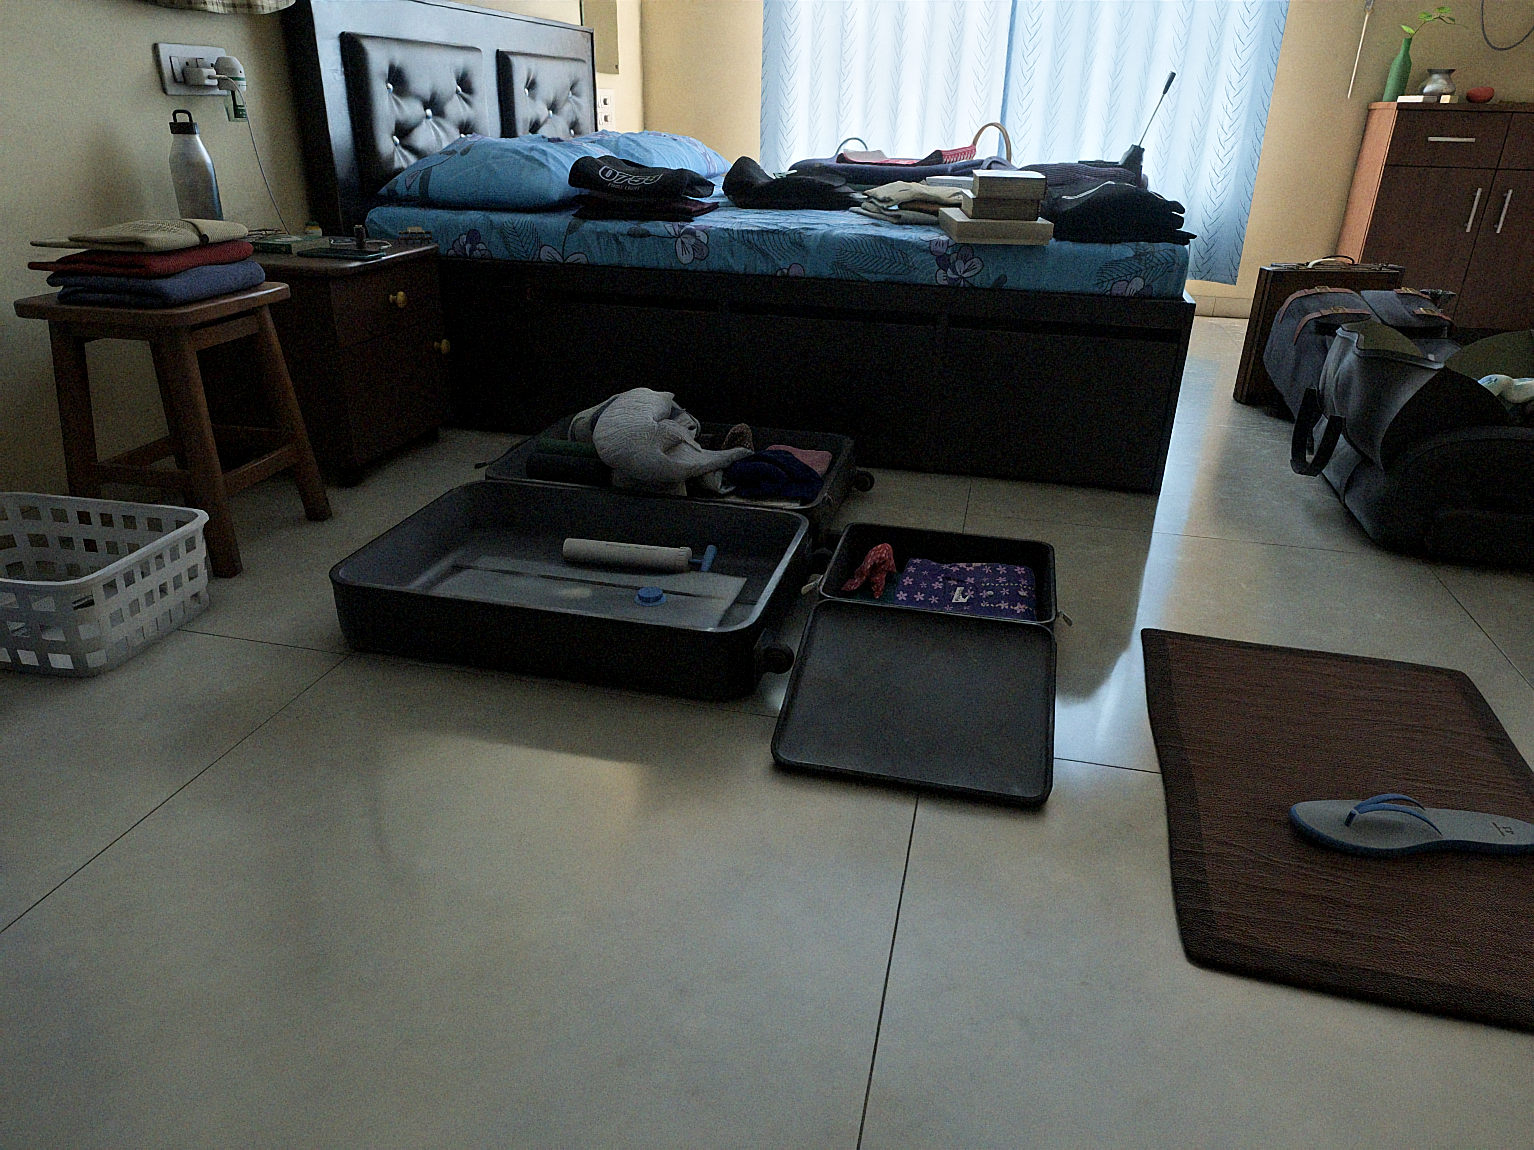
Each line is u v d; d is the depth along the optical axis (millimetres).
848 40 3986
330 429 2063
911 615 1444
